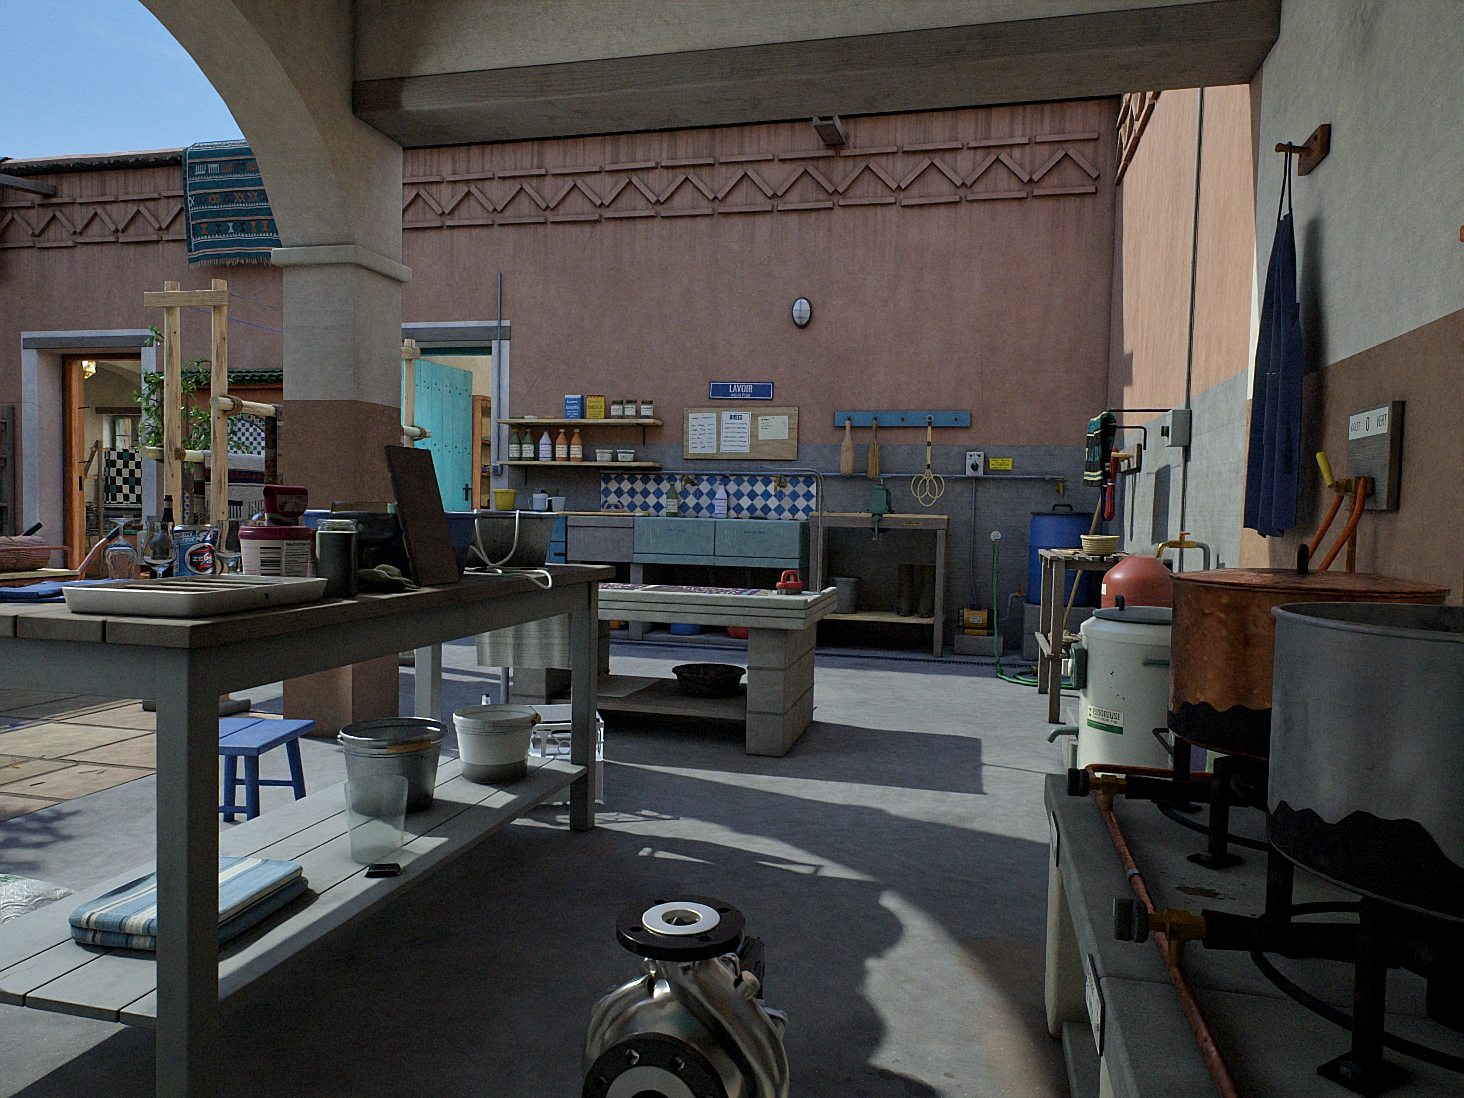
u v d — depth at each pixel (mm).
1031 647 5975
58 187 8148
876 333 6600
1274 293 2450
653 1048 1157
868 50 3054
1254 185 2989
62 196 8141
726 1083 1204
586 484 7140
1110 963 1013
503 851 2482
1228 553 3138
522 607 2239
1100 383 6275
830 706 4428
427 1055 1560
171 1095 1315
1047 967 1723
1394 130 1972
